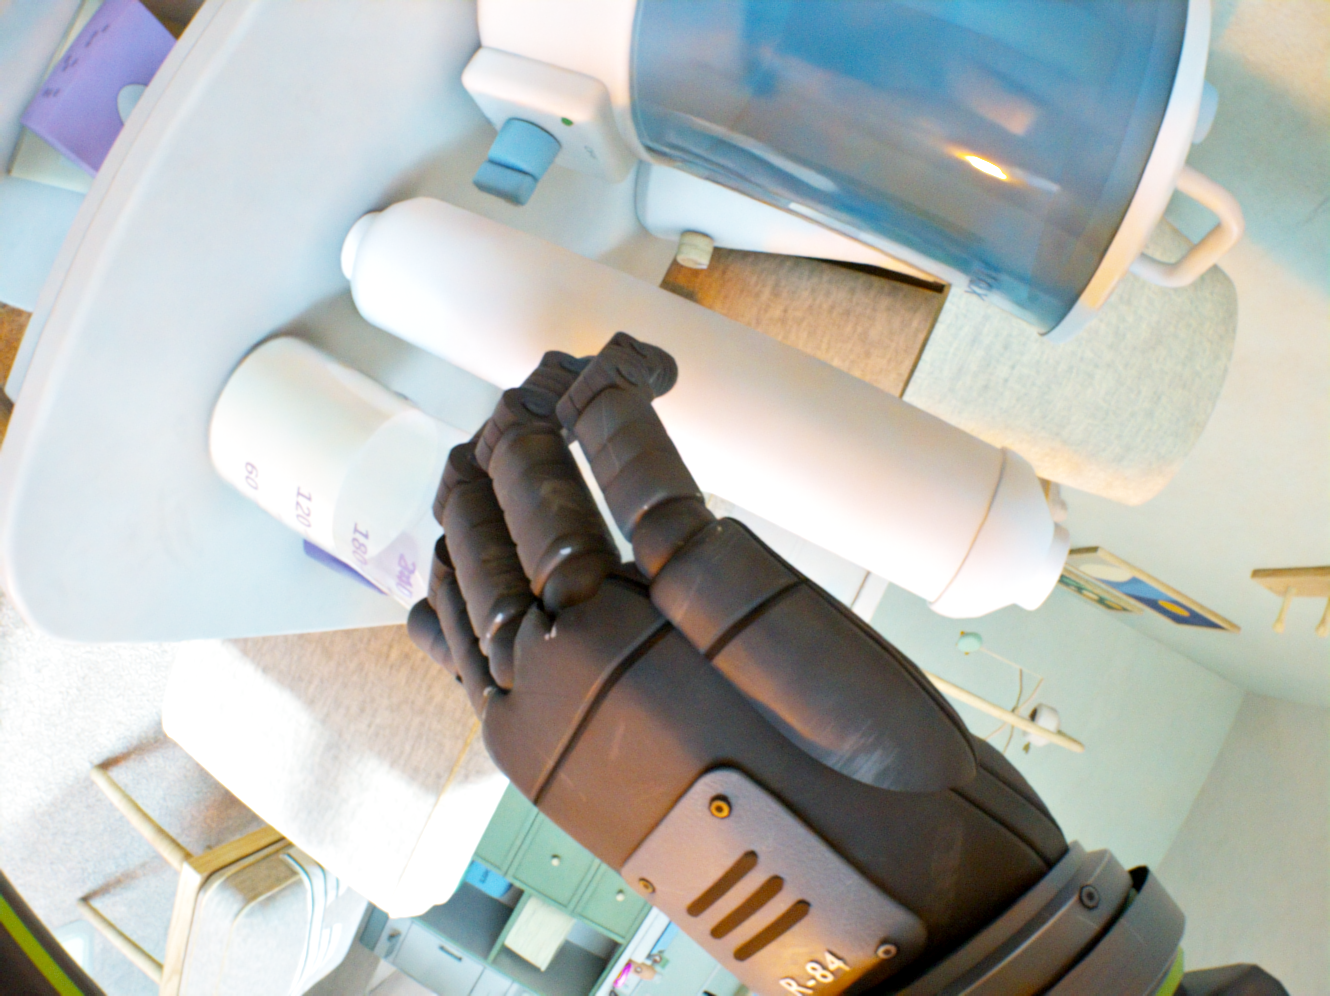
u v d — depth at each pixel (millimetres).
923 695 101
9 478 172
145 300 194
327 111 227
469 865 2589
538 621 115
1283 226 399
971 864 91
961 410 421
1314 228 373
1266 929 1543
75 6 372
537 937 2458
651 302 237
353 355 308
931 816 94
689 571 104
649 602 109
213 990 858
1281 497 794
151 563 240
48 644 808
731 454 226
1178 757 2504
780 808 98
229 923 855
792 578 106
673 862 107
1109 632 2636
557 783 119
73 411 183
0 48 330
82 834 956
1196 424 369
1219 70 321
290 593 336
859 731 97
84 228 218
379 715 705
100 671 928
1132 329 363
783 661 100
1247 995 65
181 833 1255
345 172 251
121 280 182
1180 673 2551
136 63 410
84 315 174
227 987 861
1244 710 2417
